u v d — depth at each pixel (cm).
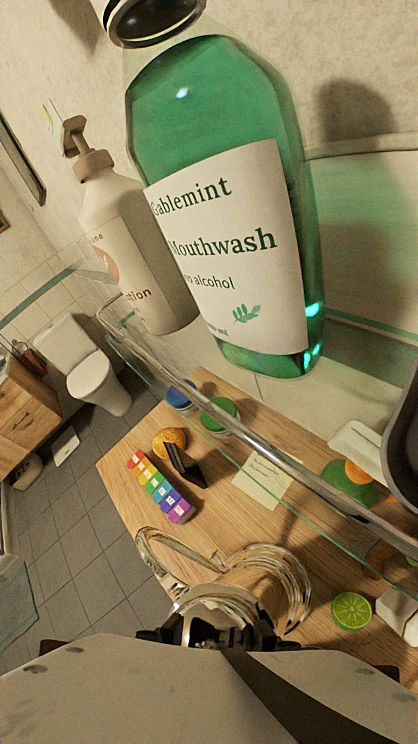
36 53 13.3
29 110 25.8
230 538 30.7
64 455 159.4
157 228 15.9
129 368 201.8
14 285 128.3
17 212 111.4
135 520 37.2
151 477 40.3
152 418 54.0
